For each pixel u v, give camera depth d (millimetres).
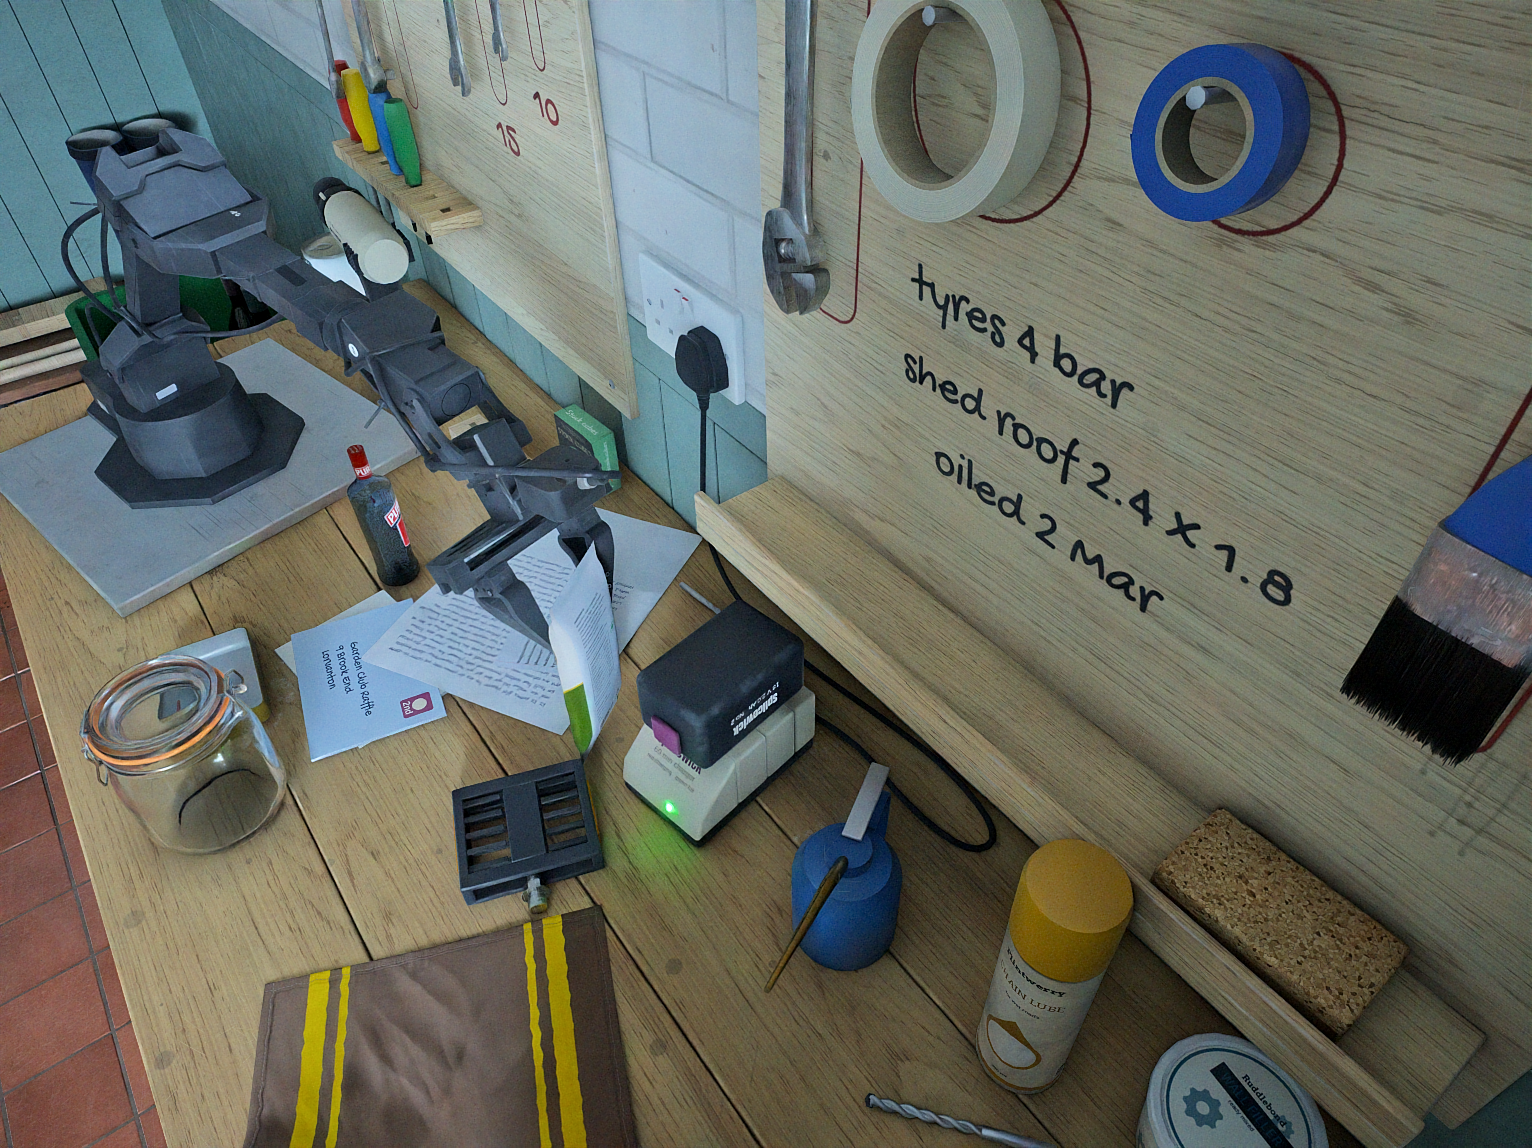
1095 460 550
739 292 799
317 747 855
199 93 2324
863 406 705
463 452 707
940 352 615
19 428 1219
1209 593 526
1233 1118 574
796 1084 658
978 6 440
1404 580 394
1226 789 577
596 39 810
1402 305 388
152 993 708
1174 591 545
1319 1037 480
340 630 955
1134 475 533
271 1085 660
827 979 708
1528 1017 479
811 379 743
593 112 846
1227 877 535
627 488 1117
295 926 743
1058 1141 633
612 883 765
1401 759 475
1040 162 468
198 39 2073
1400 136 364
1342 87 372
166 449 1075
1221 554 509
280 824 807
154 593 992
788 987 705
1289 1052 497
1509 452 379
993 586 672
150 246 780
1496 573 362
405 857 784
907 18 474
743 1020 688
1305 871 536
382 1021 688
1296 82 364
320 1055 673
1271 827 561
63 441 1170
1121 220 473
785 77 573
